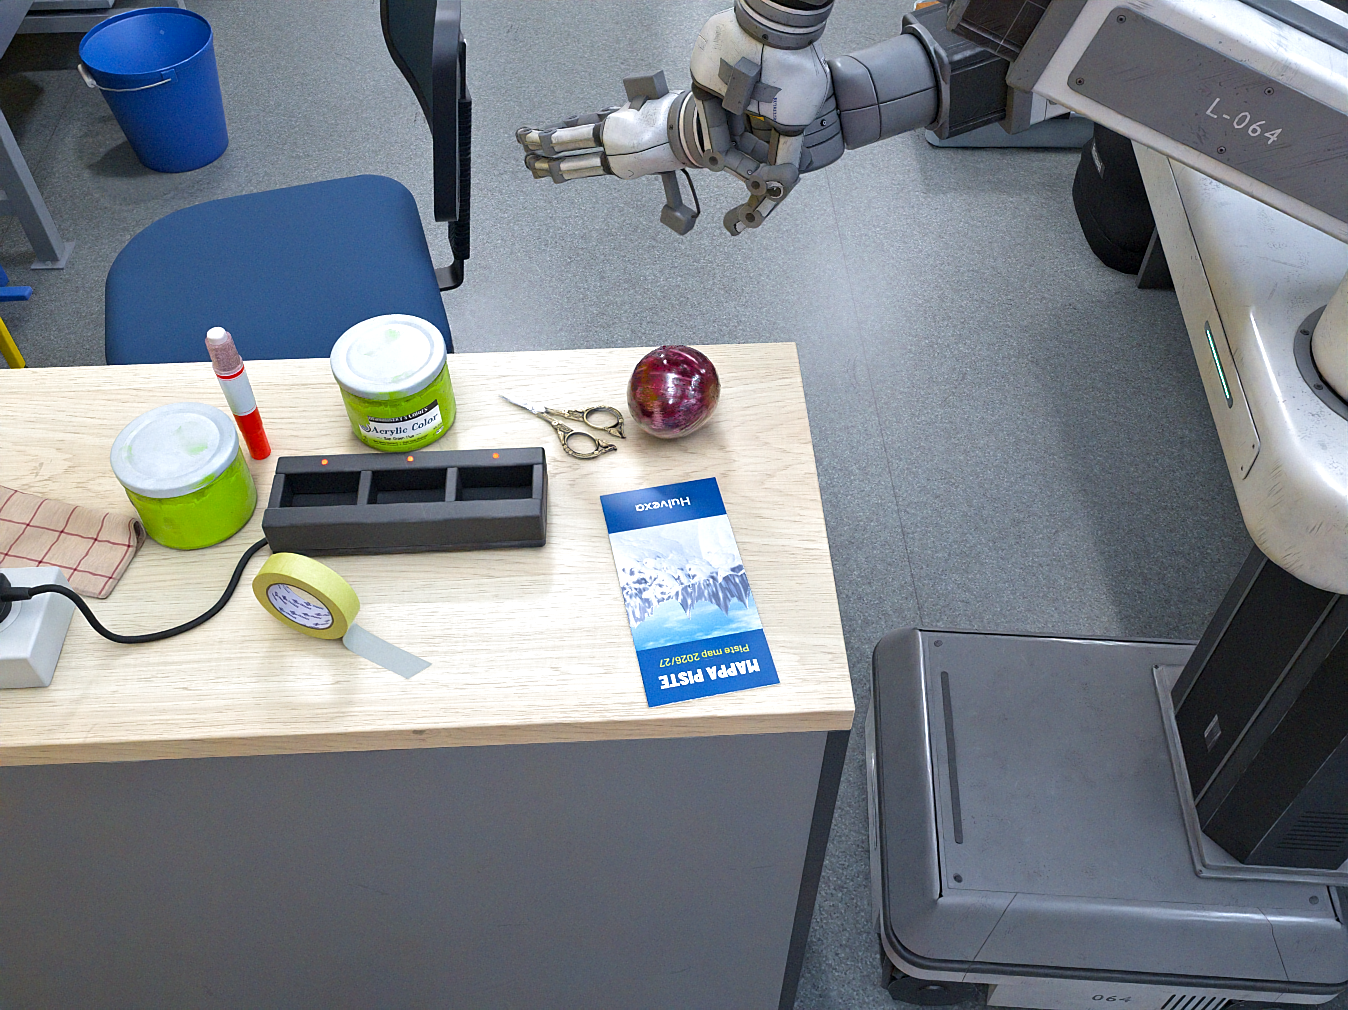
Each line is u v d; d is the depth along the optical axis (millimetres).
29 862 1045
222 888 1102
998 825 1523
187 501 974
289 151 2894
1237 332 874
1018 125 924
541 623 969
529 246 2666
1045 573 2099
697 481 1060
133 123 2727
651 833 1059
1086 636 1707
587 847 1073
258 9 3313
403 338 1066
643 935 1230
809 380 2400
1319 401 812
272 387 1138
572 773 972
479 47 3187
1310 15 694
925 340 2472
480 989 1323
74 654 952
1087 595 2069
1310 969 1462
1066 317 2514
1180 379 2398
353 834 1034
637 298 2556
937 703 1634
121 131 2948
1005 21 712
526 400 1127
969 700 1637
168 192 2793
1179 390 2379
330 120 2975
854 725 1912
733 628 963
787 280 2591
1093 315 2518
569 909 1173
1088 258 2635
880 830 1607
